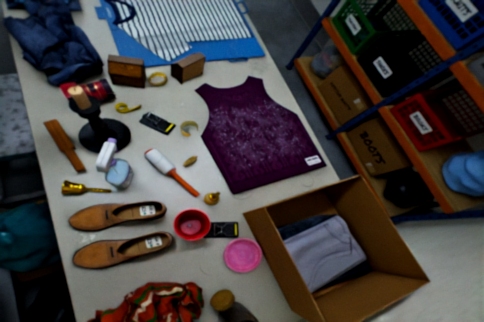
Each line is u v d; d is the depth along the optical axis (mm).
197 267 790
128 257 710
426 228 1535
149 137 907
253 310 780
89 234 760
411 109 1589
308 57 2195
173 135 929
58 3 870
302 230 880
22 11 979
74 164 789
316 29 1860
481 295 688
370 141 1786
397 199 1778
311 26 2506
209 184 892
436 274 889
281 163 965
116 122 892
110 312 616
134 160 867
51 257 1046
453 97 1571
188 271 781
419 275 722
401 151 1649
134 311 652
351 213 881
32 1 876
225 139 950
